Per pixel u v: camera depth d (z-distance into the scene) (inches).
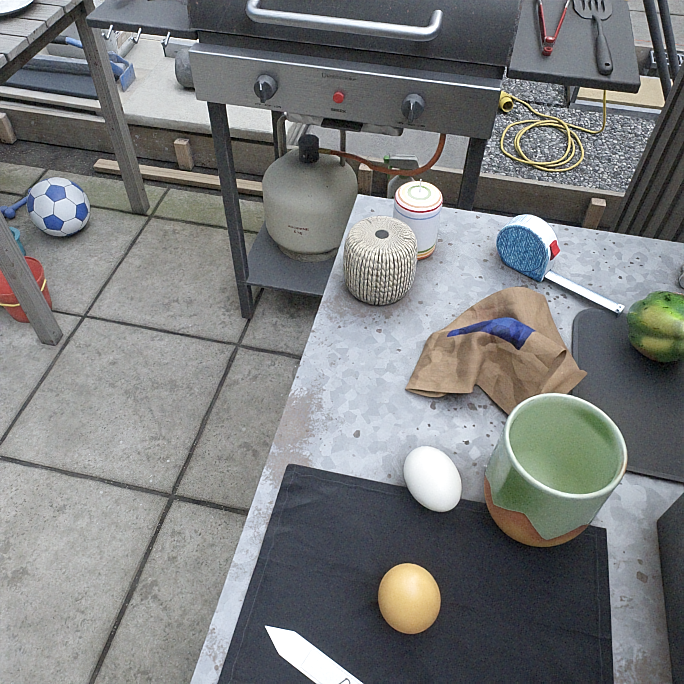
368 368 23.84
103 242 78.16
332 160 62.08
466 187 50.90
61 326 69.16
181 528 54.56
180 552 53.20
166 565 52.49
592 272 27.39
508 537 19.55
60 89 87.98
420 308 25.87
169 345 67.64
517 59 44.79
